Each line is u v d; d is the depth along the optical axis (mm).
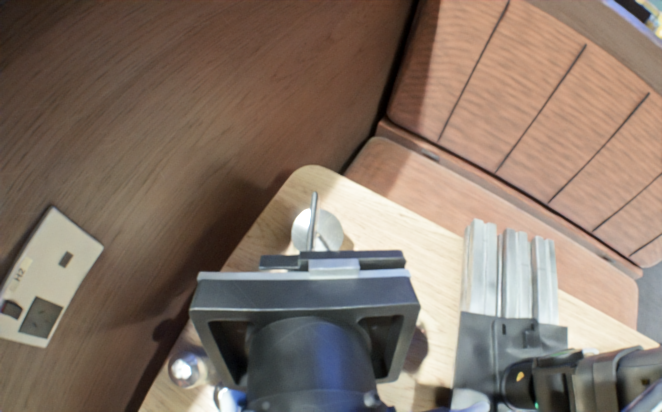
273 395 83
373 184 819
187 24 175
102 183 170
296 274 130
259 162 422
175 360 240
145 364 308
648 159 630
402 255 147
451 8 587
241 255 387
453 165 940
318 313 116
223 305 105
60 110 108
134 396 292
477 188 912
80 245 159
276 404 81
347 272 134
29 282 111
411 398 354
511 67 636
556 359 240
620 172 696
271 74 332
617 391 167
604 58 526
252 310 107
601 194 773
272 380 91
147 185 225
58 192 129
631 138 618
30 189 104
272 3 252
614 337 464
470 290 402
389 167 858
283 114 416
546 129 713
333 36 416
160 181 241
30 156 97
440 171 905
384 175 840
